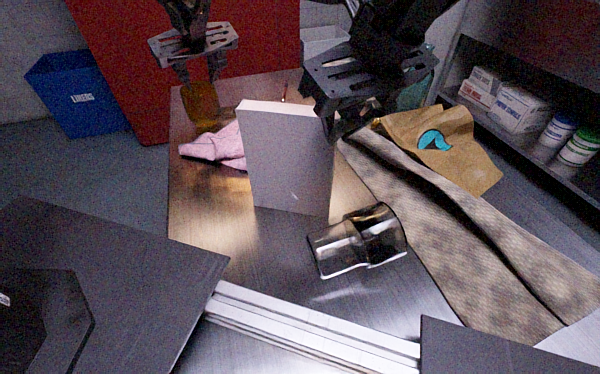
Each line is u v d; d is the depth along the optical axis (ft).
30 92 7.292
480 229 1.322
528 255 1.210
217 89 2.576
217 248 1.382
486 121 6.039
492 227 1.300
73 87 6.267
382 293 1.205
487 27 5.429
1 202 5.577
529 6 4.660
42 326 0.955
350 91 0.735
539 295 1.148
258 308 1.065
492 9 5.260
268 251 1.364
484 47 6.922
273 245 1.387
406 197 1.575
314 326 1.010
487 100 6.221
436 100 7.252
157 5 4.881
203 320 1.144
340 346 0.947
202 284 1.093
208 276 1.116
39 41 6.627
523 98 5.407
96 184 5.879
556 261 1.275
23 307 0.925
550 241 1.367
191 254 1.188
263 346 1.072
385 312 1.149
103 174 6.096
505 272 1.248
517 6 4.836
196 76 5.897
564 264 1.266
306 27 8.141
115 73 5.424
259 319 1.015
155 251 1.202
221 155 1.769
